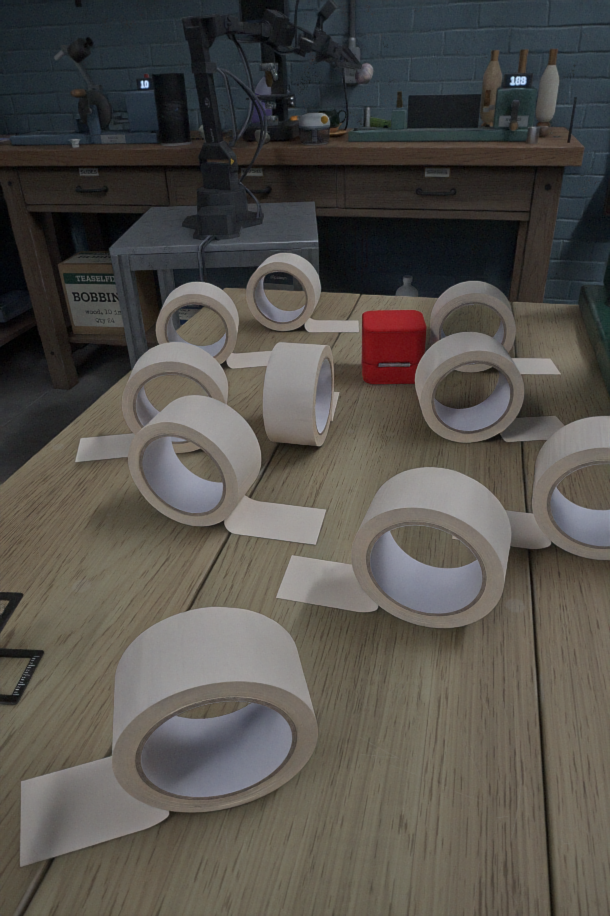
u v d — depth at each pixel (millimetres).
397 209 1953
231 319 652
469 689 329
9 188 2214
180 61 2366
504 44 2102
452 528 325
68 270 2464
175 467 472
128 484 499
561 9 2017
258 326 786
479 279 2516
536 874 253
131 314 1550
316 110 2343
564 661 342
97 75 2462
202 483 476
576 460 379
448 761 296
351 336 750
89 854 265
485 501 342
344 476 500
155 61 2387
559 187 1806
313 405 490
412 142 1898
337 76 2269
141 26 2336
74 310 2550
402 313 641
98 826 274
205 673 240
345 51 1691
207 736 297
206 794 272
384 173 1905
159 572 412
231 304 670
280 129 1998
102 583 405
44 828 274
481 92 2188
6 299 2811
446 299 631
